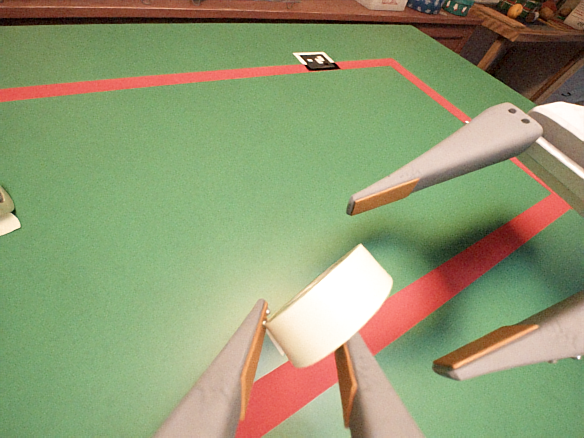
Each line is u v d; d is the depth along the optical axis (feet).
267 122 1.173
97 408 0.508
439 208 1.032
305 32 1.936
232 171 0.955
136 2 1.871
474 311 0.785
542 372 0.708
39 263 0.650
